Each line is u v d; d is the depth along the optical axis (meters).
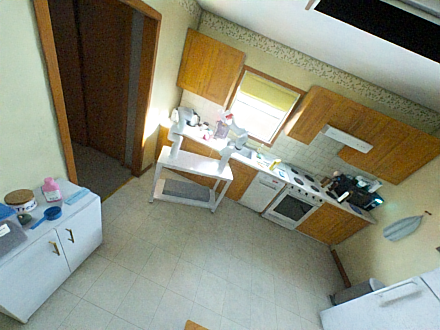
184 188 2.328
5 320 1.068
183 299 1.493
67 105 2.297
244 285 1.785
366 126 1.985
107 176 2.306
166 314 1.371
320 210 2.434
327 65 2.039
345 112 1.972
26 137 0.907
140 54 1.696
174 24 1.689
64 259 1.141
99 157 2.545
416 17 0.638
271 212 2.625
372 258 2.115
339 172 2.650
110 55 1.842
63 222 0.986
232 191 2.692
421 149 1.958
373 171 2.183
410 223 1.883
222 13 1.902
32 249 0.853
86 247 1.342
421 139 1.911
